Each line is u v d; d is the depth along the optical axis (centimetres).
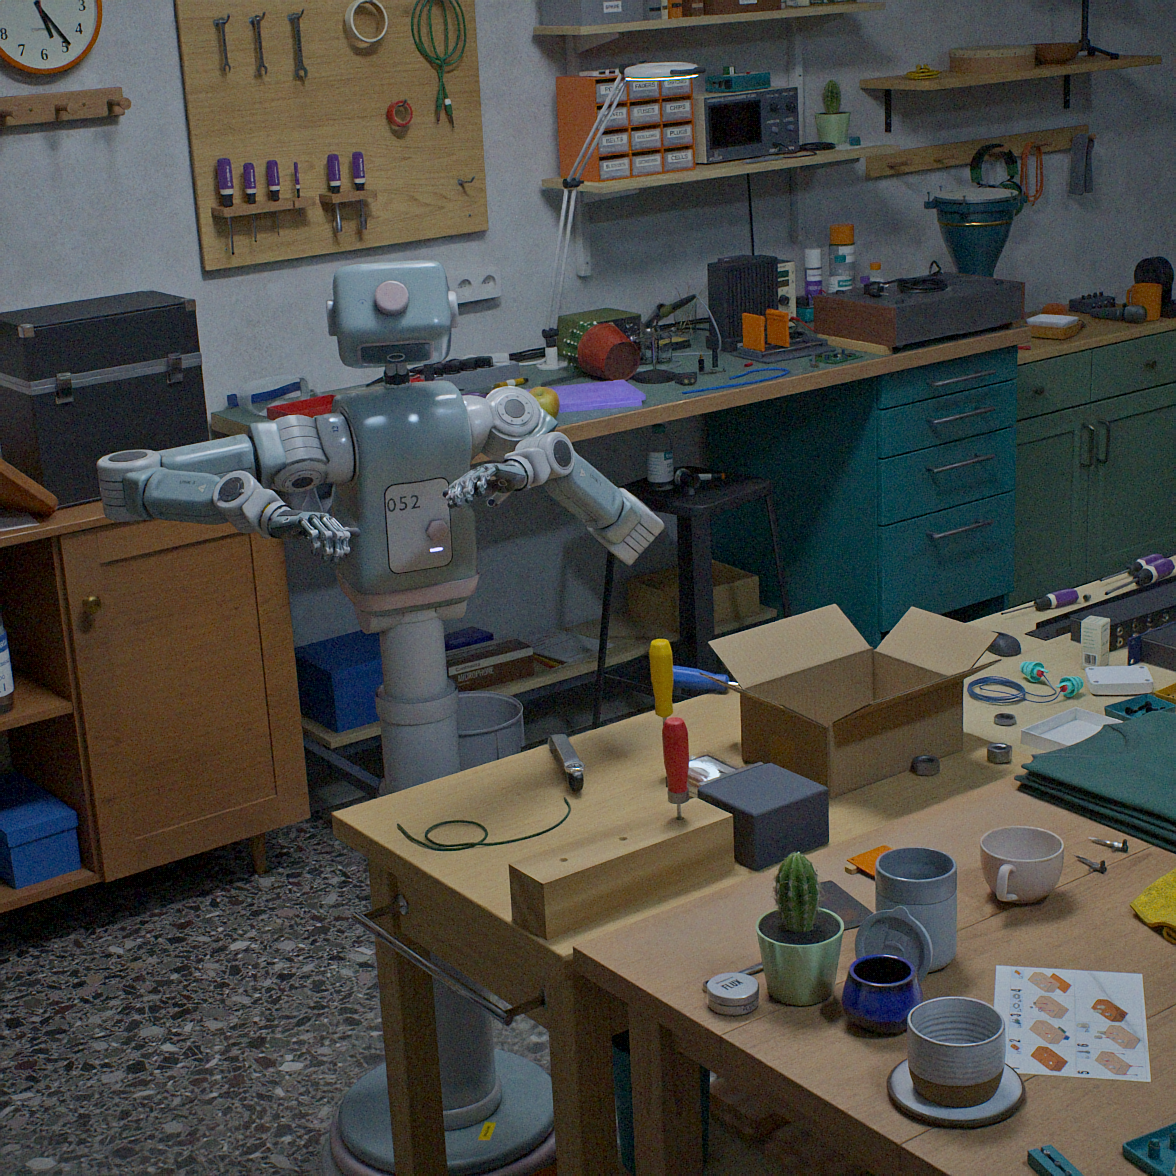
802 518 494.2
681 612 488.8
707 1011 209.2
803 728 263.8
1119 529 565.3
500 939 237.1
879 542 474.2
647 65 414.4
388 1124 306.4
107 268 418.0
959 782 266.2
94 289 417.3
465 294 467.5
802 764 265.6
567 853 235.1
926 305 461.2
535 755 282.0
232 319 437.0
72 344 379.0
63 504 384.8
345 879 422.5
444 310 263.5
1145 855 238.6
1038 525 544.8
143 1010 374.1
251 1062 354.8
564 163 468.3
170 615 394.5
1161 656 307.4
